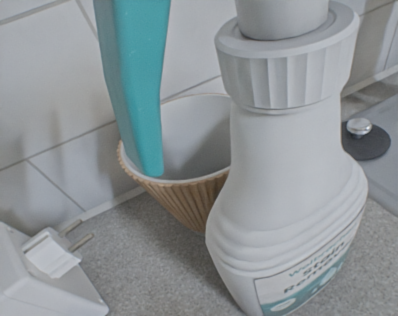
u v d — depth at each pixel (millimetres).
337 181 112
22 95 204
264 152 89
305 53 62
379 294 199
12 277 162
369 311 194
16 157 233
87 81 217
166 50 227
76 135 243
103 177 286
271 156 89
